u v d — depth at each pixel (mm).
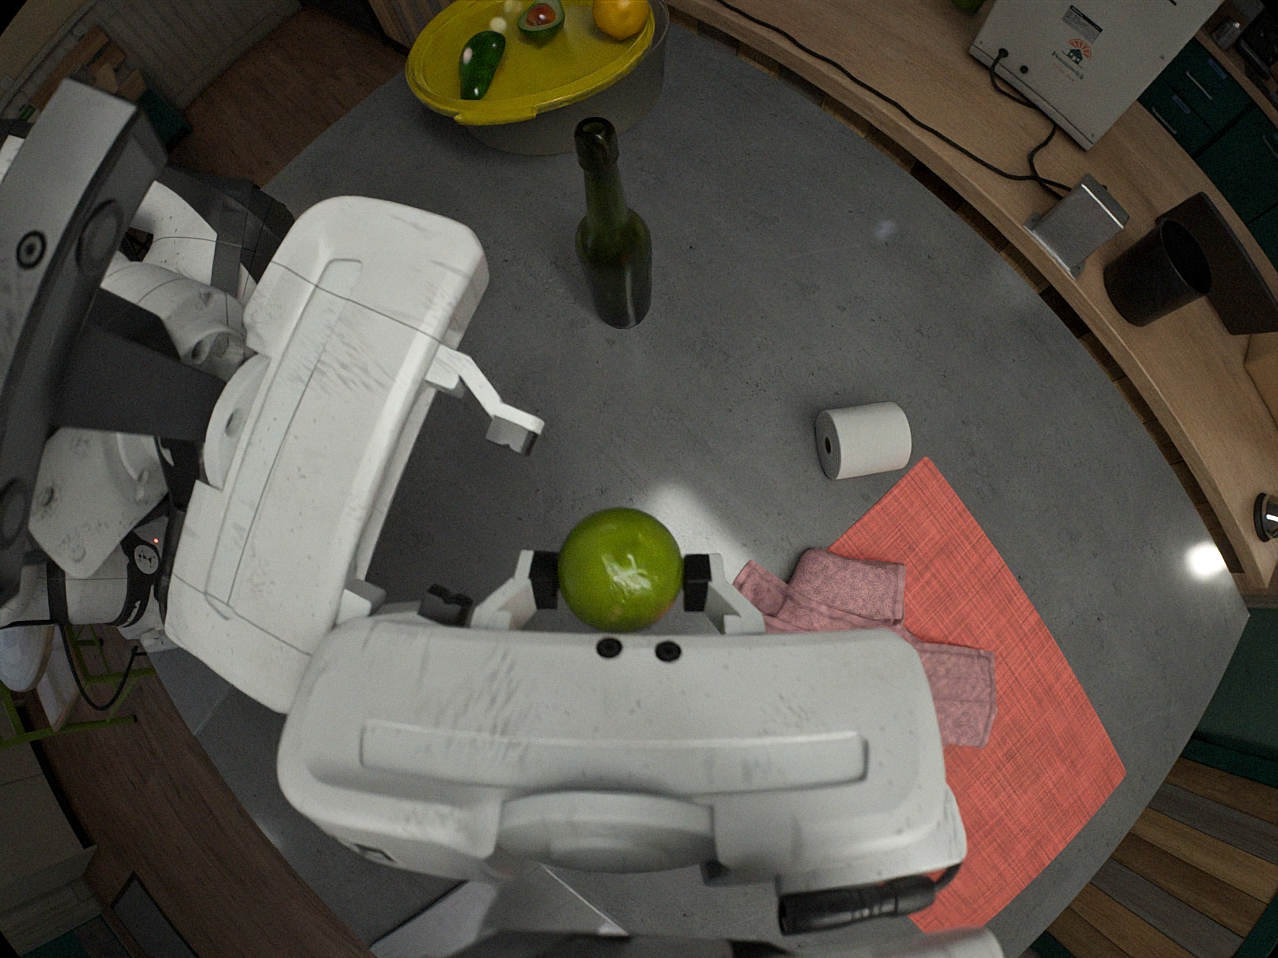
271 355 158
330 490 163
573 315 585
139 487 149
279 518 159
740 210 598
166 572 159
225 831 1329
